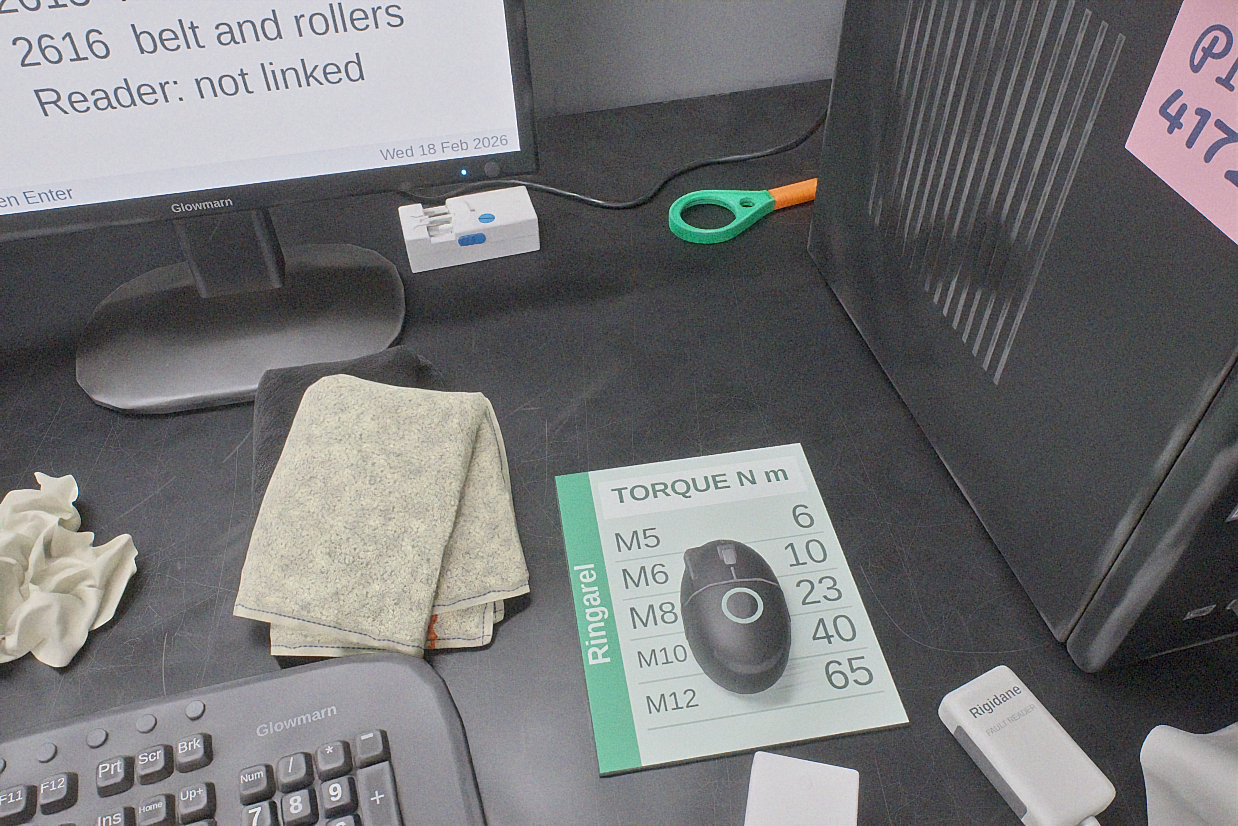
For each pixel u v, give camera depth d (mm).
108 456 650
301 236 817
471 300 754
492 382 691
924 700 516
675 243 799
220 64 608
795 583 565
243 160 649
